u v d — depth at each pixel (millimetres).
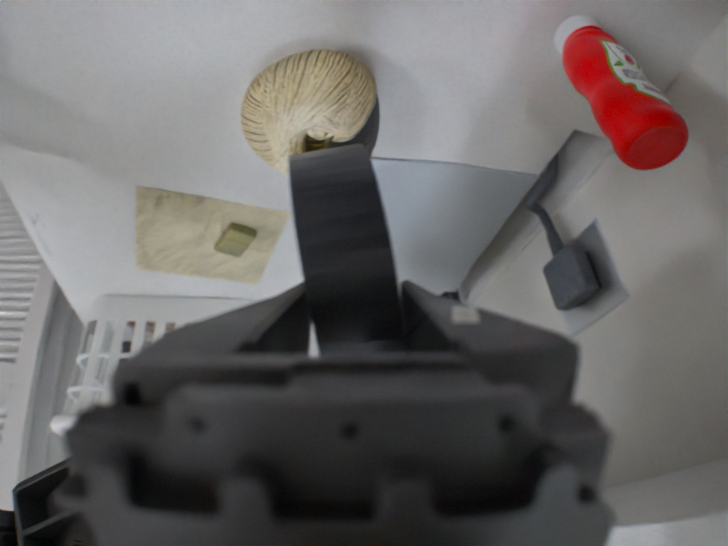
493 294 753
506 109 426
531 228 641
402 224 580
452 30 344
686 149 386
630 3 318
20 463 684
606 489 437
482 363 72
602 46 292
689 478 251
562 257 526
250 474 50
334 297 118
